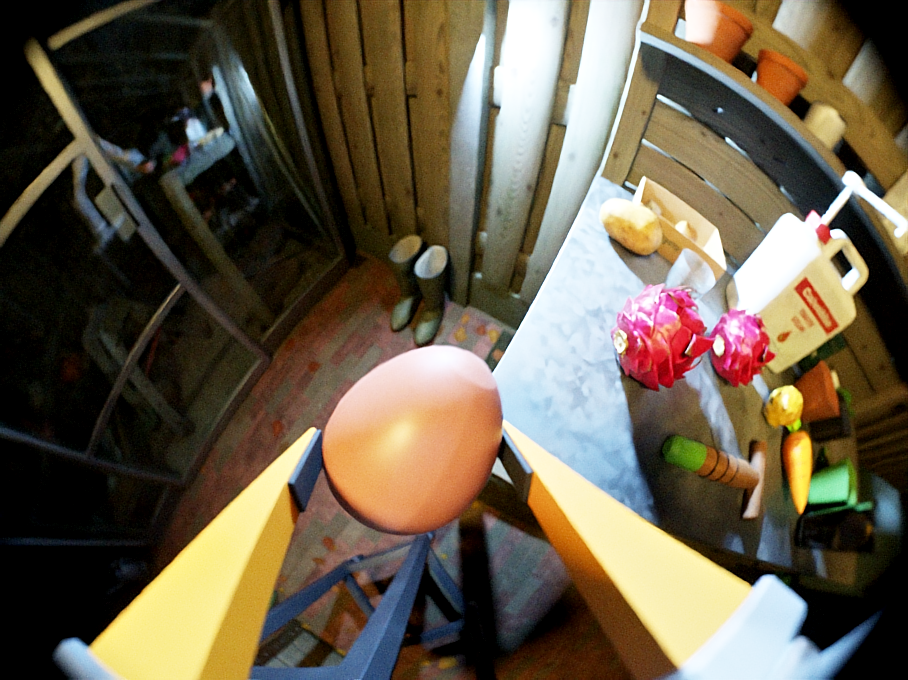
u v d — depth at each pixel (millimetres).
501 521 894
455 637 606
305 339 1283
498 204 815
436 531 875
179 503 754
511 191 748
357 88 655
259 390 1137
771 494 138
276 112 899
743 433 198
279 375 1182
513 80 456
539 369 256
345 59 553
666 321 186
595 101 396
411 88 608
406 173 909
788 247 144
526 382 250
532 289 1031
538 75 414
